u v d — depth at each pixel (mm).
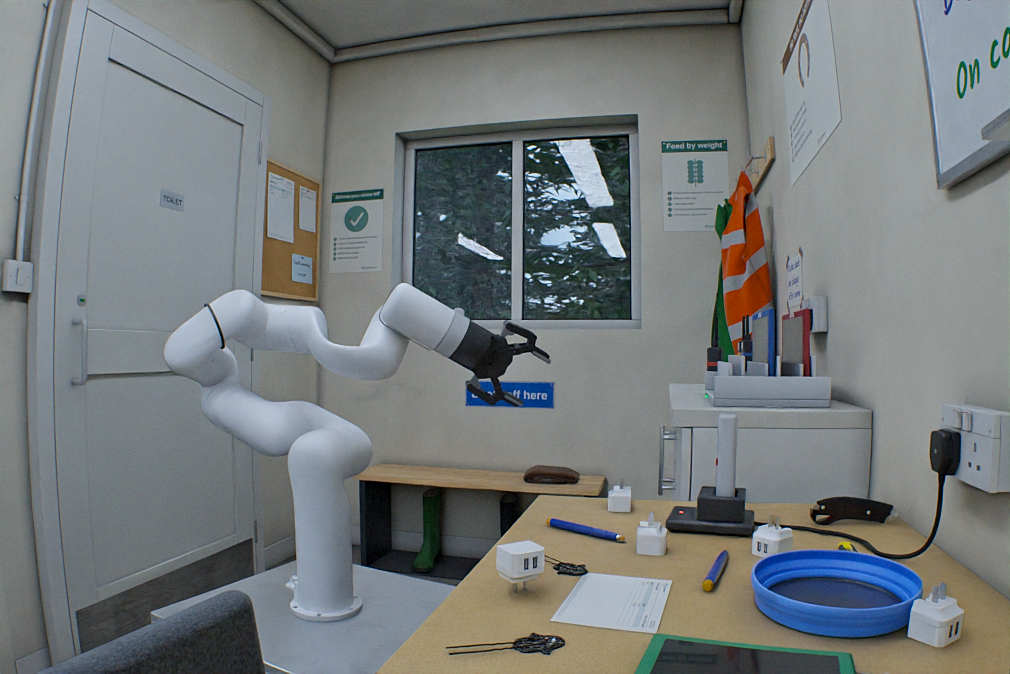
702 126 2719
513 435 2914
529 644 544
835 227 1335
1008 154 575
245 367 2499
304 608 991
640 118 2788
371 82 3124
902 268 929
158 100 1967
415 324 1009
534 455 2889
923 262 841
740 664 466
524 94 2924
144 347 1950
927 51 732
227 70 2371
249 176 2492
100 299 1775
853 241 1200
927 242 823
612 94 2821
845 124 1206
